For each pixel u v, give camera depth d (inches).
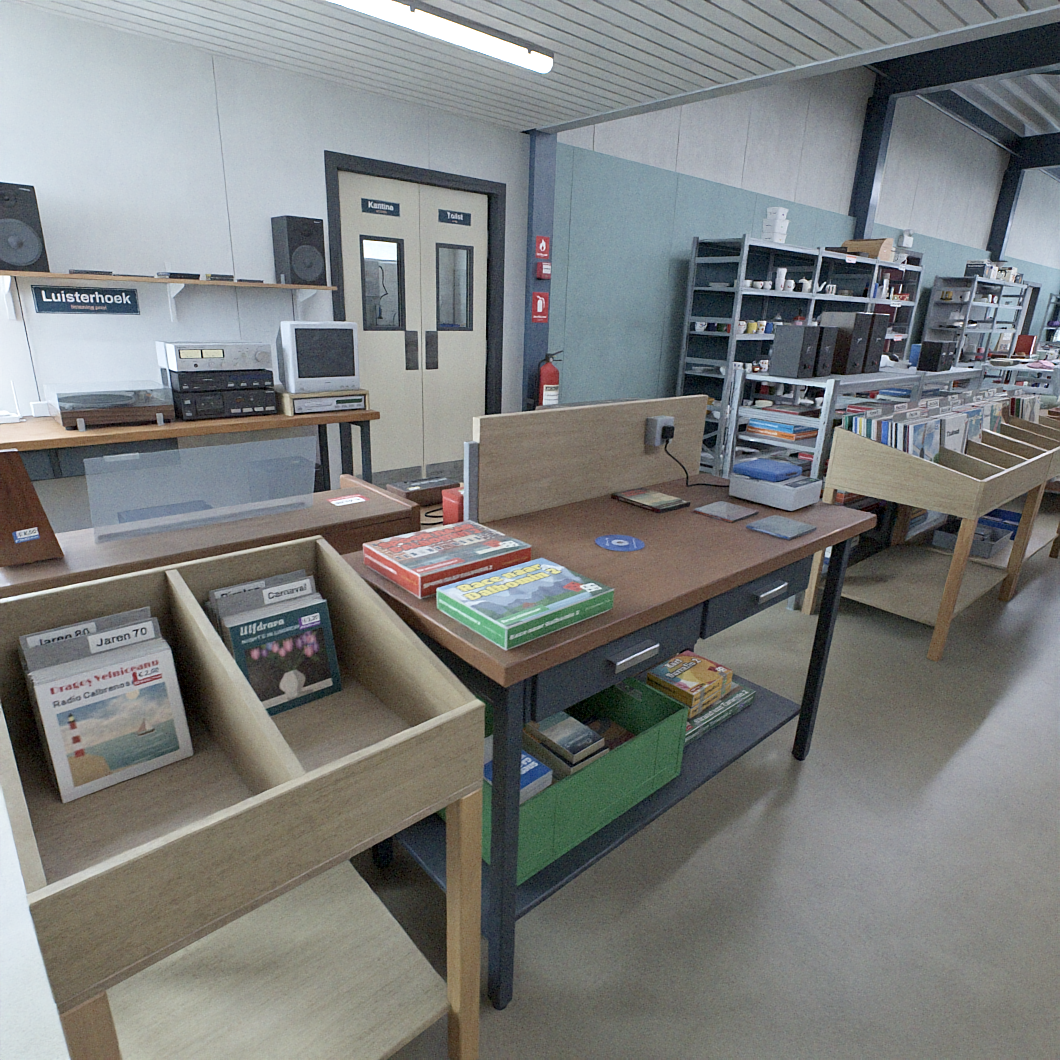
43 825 37.72
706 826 75.34
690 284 224.46
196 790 40.82
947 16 98.52
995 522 159.85
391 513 69.94
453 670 52.67
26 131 111.62
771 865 70.36
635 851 71.49
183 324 134.64
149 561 55.42
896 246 336.04
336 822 35.76
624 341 222.08
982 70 258.94
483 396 192.00
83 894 27.81
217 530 62.62
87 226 120.32
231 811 31.73
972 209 395.15
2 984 55.42
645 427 82.18
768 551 63.30
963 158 367.66
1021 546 135.08
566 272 197.52
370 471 144.64
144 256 127.22
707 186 228.96
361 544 68.71
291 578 52.00
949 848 73.54
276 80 134.04
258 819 32.48
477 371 188.26
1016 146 402.11
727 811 77.72
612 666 51.13
